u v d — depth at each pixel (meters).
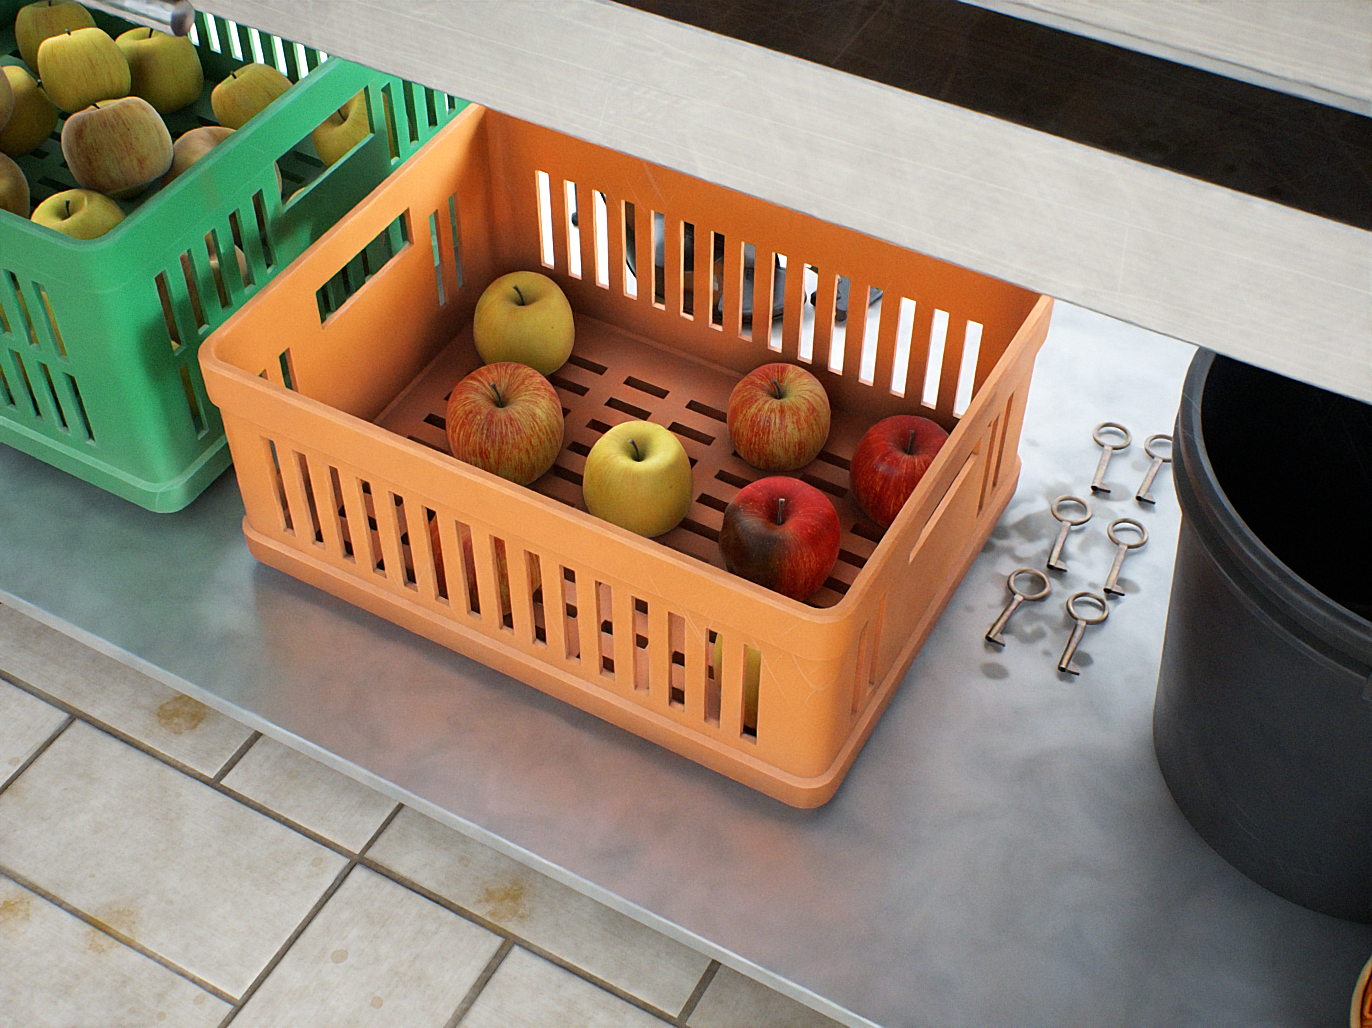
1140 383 1.220
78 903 1.185
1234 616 0.836
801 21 0.603
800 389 1.122
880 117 0.497
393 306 1.142
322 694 1.035
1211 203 0.462
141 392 1.052
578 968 1.155
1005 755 1.007
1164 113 0.566
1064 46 0.593
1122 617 1.077
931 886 0.949
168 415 1.078
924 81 0.578
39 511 1.134
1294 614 0.786
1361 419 0.984
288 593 1.088
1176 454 0.861
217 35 1.403
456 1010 1.135
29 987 1.143
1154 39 0.401
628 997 1.141
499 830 0.972
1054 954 0.921
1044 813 0.980
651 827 0.973
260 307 1.015
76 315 1.018
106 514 1.133
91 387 1.064
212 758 1.265
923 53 0.590
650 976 1.150
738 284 1.151
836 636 0.865
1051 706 1.031
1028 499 1.144
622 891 0.946
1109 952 0.922
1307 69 0.387
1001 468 1.084
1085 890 0.947
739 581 0.870
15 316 1.054
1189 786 0.955
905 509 0.904
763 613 0.870
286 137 1.075
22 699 1.301
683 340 1.212
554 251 1.218
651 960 1.157
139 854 1.211
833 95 0.500
